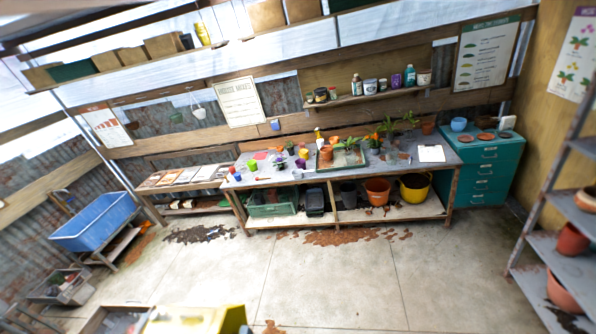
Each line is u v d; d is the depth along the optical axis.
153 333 1.097
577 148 1.212
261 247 2.813
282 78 2.633
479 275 2.033
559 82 1.820
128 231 3.388
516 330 1.679
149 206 3.301
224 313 1.106
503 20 2.010
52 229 2.914
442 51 2.291
